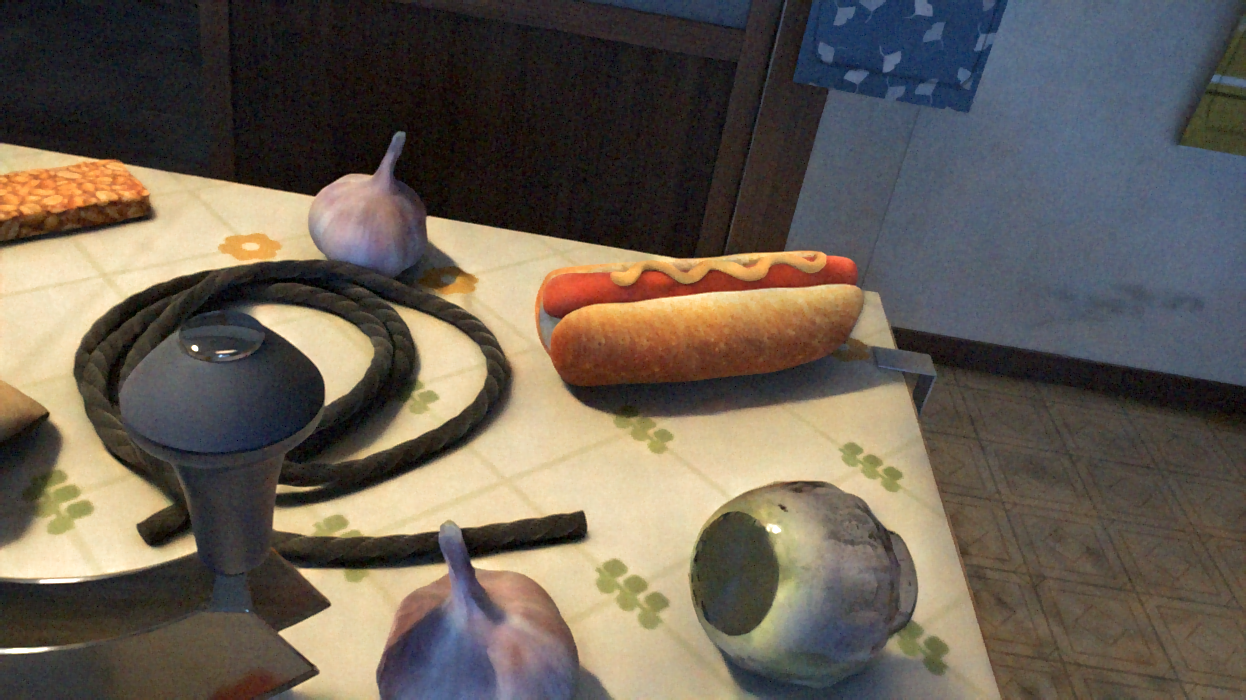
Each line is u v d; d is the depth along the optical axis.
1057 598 1.407
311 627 0.314
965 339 1.844
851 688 0.327
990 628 1.340
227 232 0.500
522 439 0.404
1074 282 1.773
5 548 0.320
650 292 0.427
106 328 0.410
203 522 0.237
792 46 1.590
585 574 0.350
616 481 0.392
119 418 0.366
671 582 0.353
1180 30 1.543
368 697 0.296
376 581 0.333
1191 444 1.784
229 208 0.520
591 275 0.421
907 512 0.404
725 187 1.739
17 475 0.347
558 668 0.276
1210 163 1.648
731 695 0.317
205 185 0.536
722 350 0.433
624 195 1.770
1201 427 1.836
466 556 0.269
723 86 1.659
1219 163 1.647
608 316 0.412
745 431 0.432
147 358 0.222
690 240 1.807
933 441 1.670
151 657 0.254
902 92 1.551
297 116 1.730
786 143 1.673
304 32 1.654
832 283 0.463
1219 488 1.686
